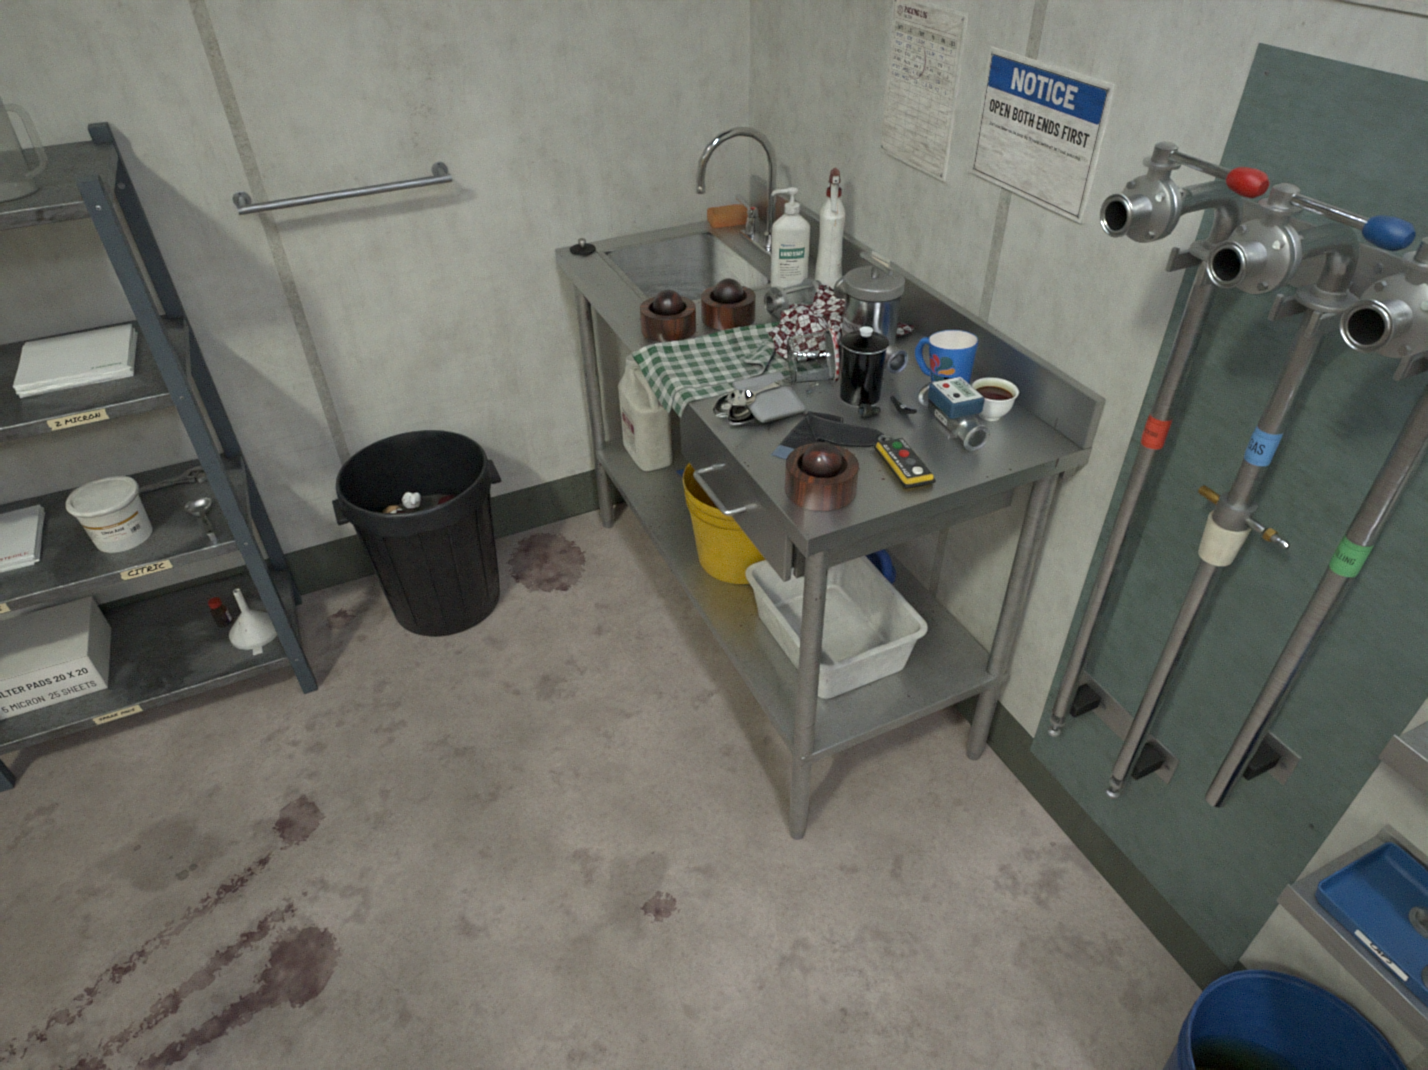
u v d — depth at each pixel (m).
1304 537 1.301
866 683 1.985
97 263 1.981
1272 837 1.507
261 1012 1.763
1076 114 1.453
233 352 2.207
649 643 2.507
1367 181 1.095
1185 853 1.705
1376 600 1.231
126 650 2.317
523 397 2.619
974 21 1.602
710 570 2.252
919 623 1.954
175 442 2.268
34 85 1.769
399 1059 1.695
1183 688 1.593
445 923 1.896
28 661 2.135
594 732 2.274
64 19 1.733
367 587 2.696
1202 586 1.371
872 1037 1.715
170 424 2.239
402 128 2.089
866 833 2.047
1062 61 1.454
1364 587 1.241
